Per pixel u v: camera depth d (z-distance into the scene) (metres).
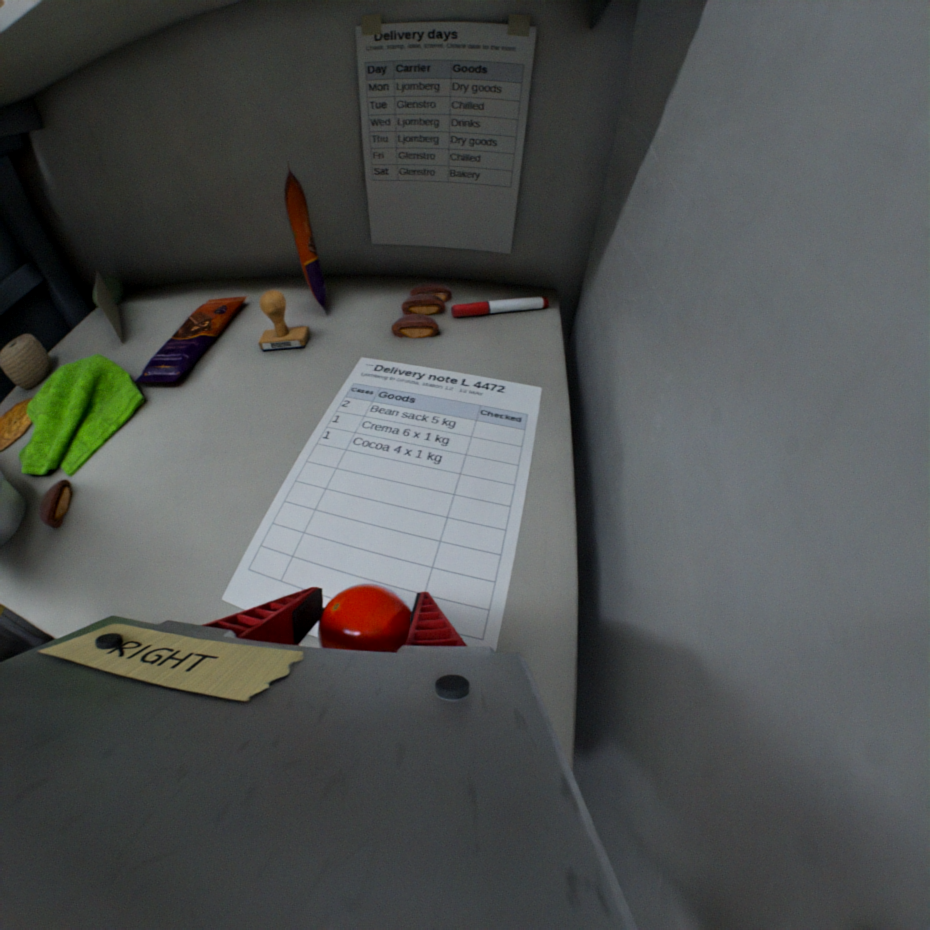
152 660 0.057
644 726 0.180
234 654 0.066
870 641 0.066
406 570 0.279
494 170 0.418
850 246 0.079
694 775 0.124
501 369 0.421
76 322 0.556
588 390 0.432
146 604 0.248
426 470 0.334
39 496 0.302
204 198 0.468
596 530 0.343
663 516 0.213
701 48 0.141
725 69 0.125
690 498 0.183
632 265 0.297
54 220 0.469
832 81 0.066
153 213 0.482
